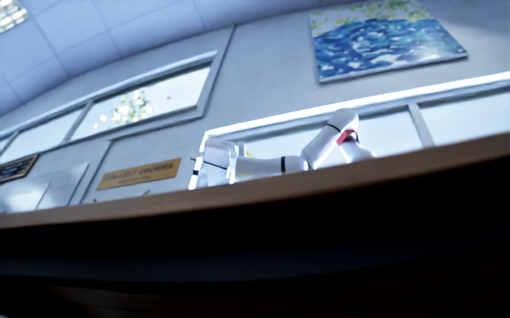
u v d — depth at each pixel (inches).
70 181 81.66
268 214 13.20
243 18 125.15
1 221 18.08
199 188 14.26
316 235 13.18
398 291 18.13
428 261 10.84
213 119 79.99
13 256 18.35
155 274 14.14
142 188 69.28
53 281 16.25
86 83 144.33
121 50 146.52
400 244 11.55
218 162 37.66
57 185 82.77
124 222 14.70
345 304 19.65
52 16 137.41
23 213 17.82
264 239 13.86
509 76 58.96
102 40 143.81
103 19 135.12
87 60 154.28
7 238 18.46
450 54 67.15
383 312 20.81
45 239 17.53
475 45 69.13
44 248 17.93
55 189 81.60
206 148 36.14
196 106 86.71
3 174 103.91
